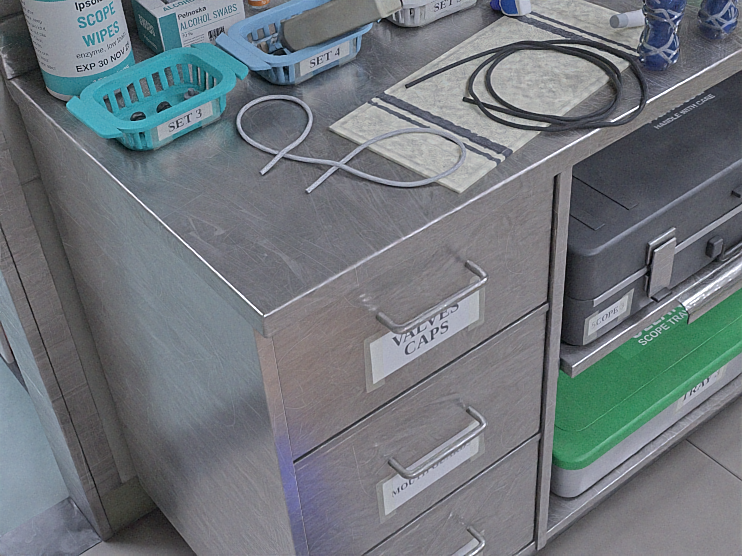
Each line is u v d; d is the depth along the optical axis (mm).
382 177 1106
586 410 1649
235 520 1383
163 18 1265
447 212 1059
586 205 1381
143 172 1137
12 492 1916
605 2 1346
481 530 1511
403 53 1284
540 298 1303
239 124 1185
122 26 1226
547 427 1465
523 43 1262
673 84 1201
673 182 1405
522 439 1453
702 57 1239
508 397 1374
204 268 1028
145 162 1150
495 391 1346
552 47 1255
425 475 1341
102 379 1646
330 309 1069
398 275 1109
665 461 1882
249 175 1122
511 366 1340
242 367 1079
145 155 1160
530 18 1320
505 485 1489
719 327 1762
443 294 1175
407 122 1169
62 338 1556
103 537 1820
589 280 1341
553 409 1450
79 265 1430
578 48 1252
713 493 1827
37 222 1435
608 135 1162
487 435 1389
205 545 1595
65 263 1496
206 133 1184
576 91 1196
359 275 1019
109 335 1475
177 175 1130
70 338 1565
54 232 1459
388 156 1126
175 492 1594
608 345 1428
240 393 1123
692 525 1783
